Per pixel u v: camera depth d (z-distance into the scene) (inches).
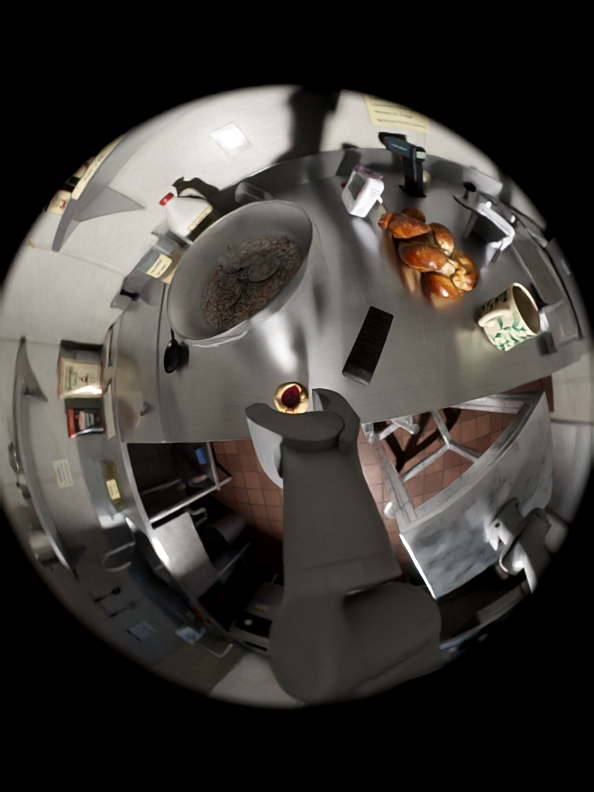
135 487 24.16
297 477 4.43
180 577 23.11
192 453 51.60
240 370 13.03
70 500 15.89
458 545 6.34
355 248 9.96
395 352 9.44
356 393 10.29
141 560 27.89
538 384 18.22
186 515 33.69
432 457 31.68
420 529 7.88
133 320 21.62
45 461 11.75
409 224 6.11
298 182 11.11
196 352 14.80
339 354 10.62
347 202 8.76
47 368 15.32
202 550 33.21
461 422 32.99
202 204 9.08
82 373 23.46
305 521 3.18
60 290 8.43
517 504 3.96
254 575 55.20
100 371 28.73
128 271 16.94
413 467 34.04
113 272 15.01
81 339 24.13
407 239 7.16
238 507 56.03
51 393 16.94
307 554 2.50
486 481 6.24
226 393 13.48
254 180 10.11
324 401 7.66
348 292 10.32
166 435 16.62
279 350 11.97
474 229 5.00
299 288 11.47
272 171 9.11
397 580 34.90
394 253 8.96
